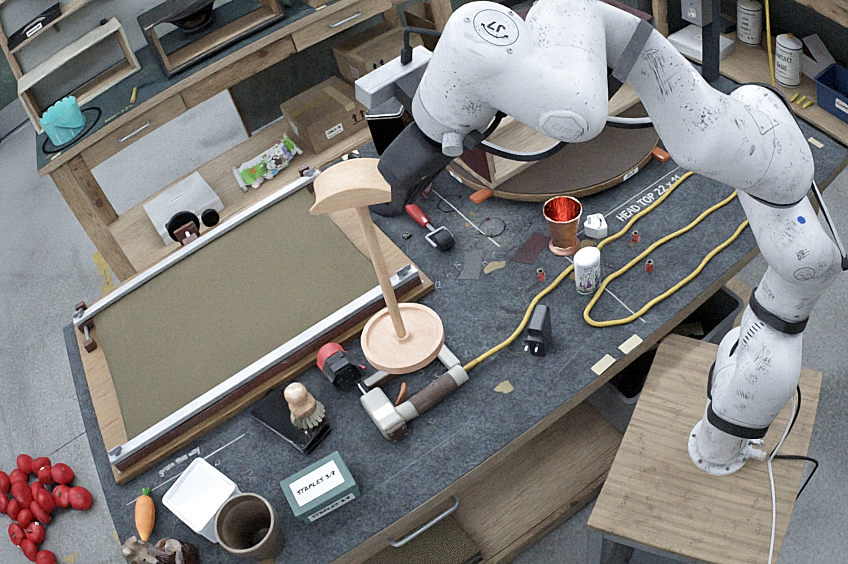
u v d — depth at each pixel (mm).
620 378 1852
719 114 540
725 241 1324
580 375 1189
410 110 651
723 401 820
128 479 1223
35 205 3918
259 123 3700
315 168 1792
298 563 1045
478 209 1561
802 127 1523
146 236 3022
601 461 1783
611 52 590
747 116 551
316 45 3618
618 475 1109
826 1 2077
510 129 1647
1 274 3460
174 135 4005
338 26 2684
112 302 1551
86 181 2995
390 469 1142
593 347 1225
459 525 1708
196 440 1270
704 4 1522
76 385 1450
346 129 3165
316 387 1303
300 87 3716
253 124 3682
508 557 1677
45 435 2490
